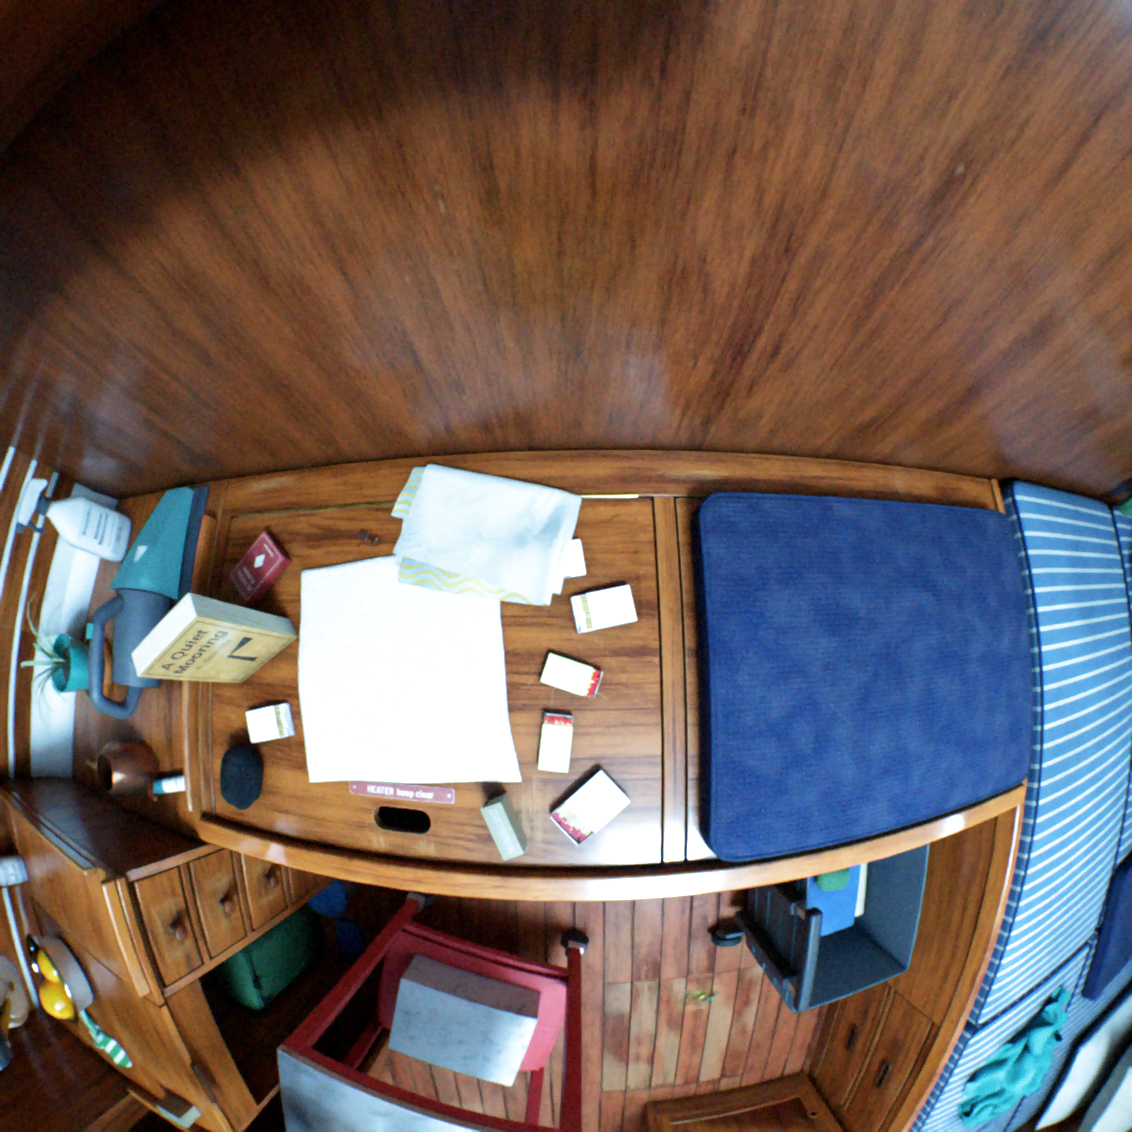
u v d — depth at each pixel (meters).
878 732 0.459
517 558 0.544
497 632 0.543
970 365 0.343
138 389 0.347
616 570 0.562
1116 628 0.477
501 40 0.119
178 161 0.127
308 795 0.503
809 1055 0.787
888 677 0.473
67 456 0.419
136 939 0.261
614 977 0.901
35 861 0.257
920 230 0.210
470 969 0.725
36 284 0.133
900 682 0.471
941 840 0.645
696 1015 0.862
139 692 0.468
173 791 0.481
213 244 0.214
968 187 0.150
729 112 0.162
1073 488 0.558
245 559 0.553
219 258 0.230
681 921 0.935
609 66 0.139
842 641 0.485
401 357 0.400
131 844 0.376
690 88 0.150
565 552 0.543
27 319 0.158
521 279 0.315
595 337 0.387
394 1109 0.279
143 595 0.471
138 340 0.277
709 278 0.308
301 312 0.316
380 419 0.507
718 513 0.527
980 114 0.086
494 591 0.547
